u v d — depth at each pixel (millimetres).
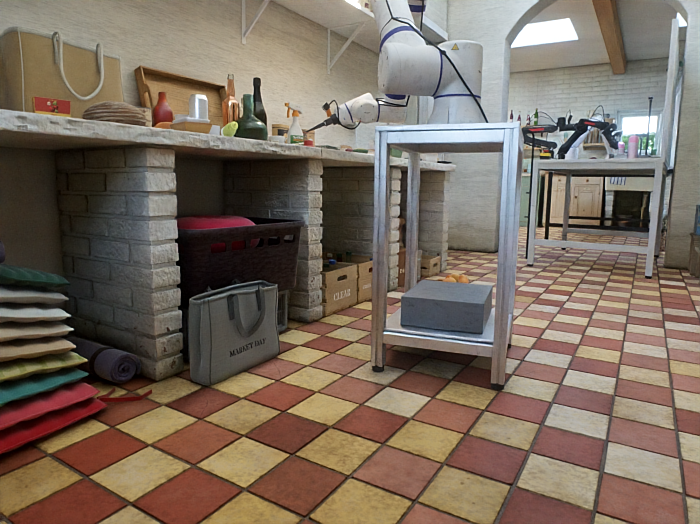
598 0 4523
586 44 6507
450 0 4498
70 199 1627
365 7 2711
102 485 973
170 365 1519
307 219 2084
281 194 2144
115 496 943
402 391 1455
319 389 1462
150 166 1401
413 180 1905
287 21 2624
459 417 1292
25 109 1352
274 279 1869
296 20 2688
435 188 3450
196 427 1217
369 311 2387
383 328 1581
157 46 1959
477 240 4635
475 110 1557
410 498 952
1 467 1023
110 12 1777
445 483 1001
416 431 1215
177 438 1161
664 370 1640
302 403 1365
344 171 2889
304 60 2780
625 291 2925
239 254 1692
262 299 1620
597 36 6153
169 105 1990
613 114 7478
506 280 1415
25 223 1593
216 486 977
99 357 1462
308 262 2109
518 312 2399
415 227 1920
